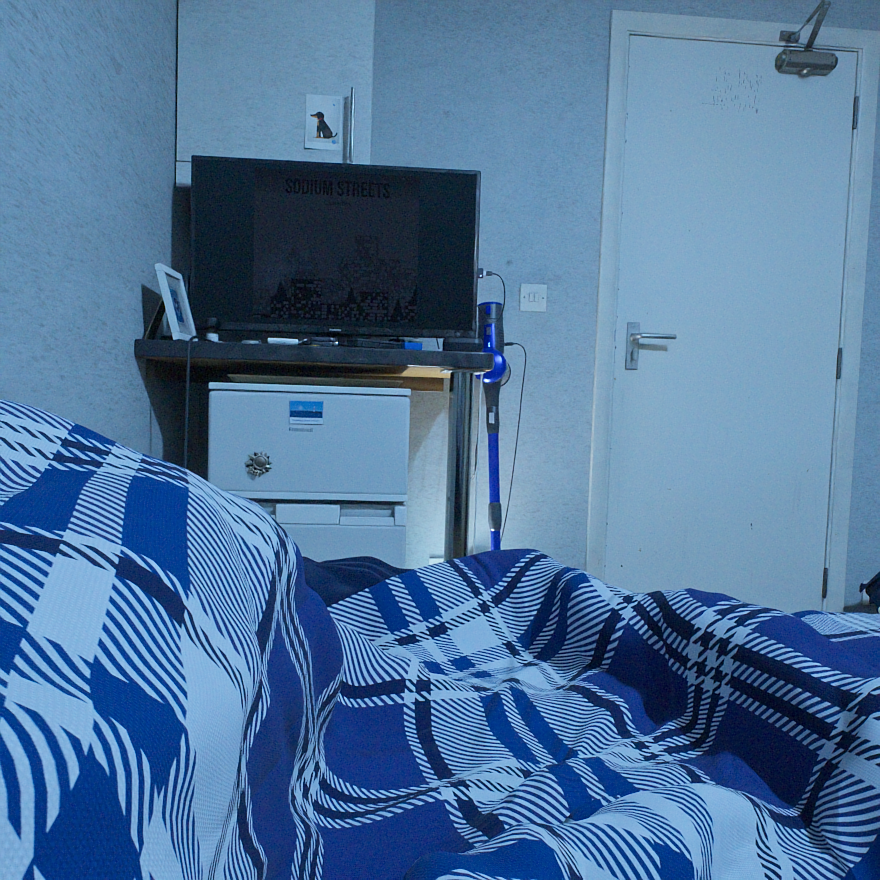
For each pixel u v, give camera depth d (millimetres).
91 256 1340
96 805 126
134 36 1542
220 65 1863
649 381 2332
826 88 2322
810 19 2138
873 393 2391
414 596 677
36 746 119
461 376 1696
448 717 505
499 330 2119
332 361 1630
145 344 1595
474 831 368
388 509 1726
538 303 2274
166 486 294
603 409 2305
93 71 1326
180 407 2000
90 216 1330
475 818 391
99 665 159
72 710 134
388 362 1640
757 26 2271
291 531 1685
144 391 1677
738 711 481
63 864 117
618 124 2256
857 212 2337
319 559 1694
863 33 2300
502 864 254
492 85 2231
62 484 261
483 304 2126
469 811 400
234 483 1668
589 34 2245
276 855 279
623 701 533
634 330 2311
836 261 2359
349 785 417
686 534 2373
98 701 145
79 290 1290
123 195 1501
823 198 2343
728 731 479
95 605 177
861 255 2344
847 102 2330
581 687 567
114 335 1472
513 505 2315
